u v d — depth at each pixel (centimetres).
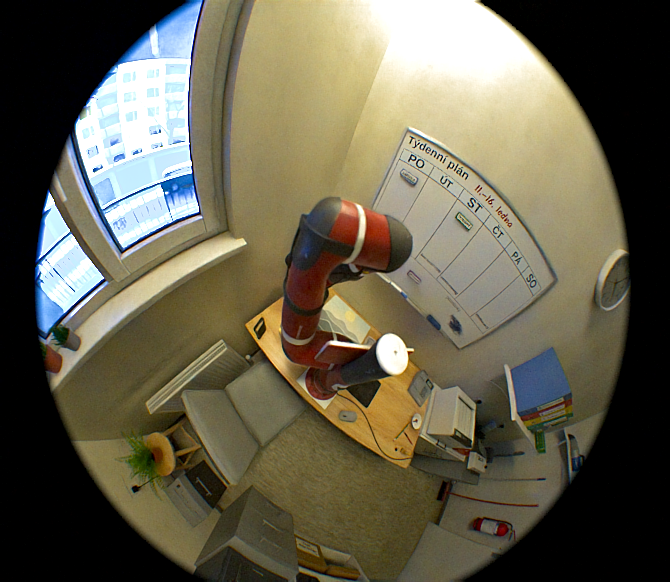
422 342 80.8
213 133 18.5
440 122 25.4
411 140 36.1
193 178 23.1
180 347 38.9
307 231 18.6
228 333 69.3
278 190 45.0
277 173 39.3
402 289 74.2
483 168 24.4
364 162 54.4
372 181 57.6
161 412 24.6
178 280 26.8
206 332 52.0
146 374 21.9
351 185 65.1
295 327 30.3
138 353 18.3
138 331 18.0
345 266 39.2
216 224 37.8
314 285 22.6
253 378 75.1
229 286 53.0
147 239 18.2
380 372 22.9
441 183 38.4
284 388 79.0
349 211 18.1
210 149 20.4
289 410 71.3
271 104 19.5
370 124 41.6
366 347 28.2
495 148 16.8
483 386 54.9
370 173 55.9
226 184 30.8
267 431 57.8
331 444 89.9
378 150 47.4
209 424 29.3
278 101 19.9
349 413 58.1
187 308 36.7
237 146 22.7
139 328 18.3
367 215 19.4
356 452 88.2
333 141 45.1
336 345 26.6
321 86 21.9
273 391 75.5
